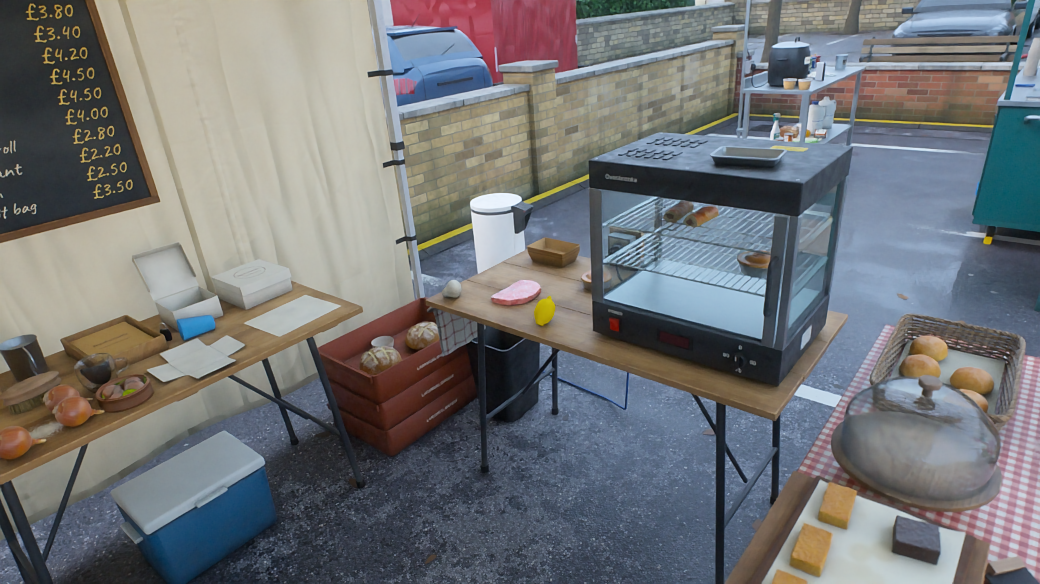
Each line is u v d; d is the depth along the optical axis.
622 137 6.774
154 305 2.305
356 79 2.734
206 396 2.538
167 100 2.168
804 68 5.115
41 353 1.867
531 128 5.548
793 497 1.097
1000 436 1.335
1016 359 1.497
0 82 1.783
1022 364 1.570
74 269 2.081
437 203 4.900
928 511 1.164
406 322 3.002
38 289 2.006
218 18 2.238
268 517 2.251
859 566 0.938
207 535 2.076
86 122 1.961
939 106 7.287
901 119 7.573
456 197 5.045
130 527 2.026
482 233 3.680
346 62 2.686
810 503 1.057
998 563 1.012
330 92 2.655
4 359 1.818
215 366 1.830
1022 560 1.054
